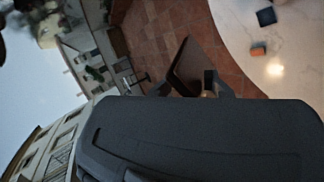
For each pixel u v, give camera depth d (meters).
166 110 0.073
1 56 0.421
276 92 0.204
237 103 0.061
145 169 0.050
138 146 0.063
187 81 0.092
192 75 0.105
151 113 0.075
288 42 0.138
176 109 0.072
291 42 0.133
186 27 1.161
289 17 0.114
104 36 3.397
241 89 0.980
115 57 3.788
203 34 1.032
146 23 1.813
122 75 4.212
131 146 0.064
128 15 2.249
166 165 0.051
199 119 0.062
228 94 0.076
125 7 1.909
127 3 1.756
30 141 3.845
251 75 0.248
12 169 1.848
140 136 0.065
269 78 0.208
